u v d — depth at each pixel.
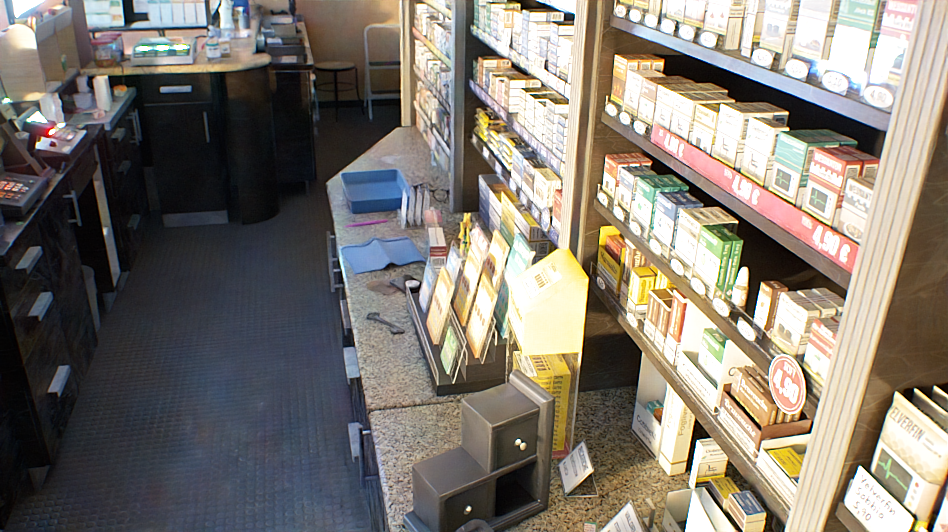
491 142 2.281
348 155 5.944
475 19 2.331
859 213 0.789
